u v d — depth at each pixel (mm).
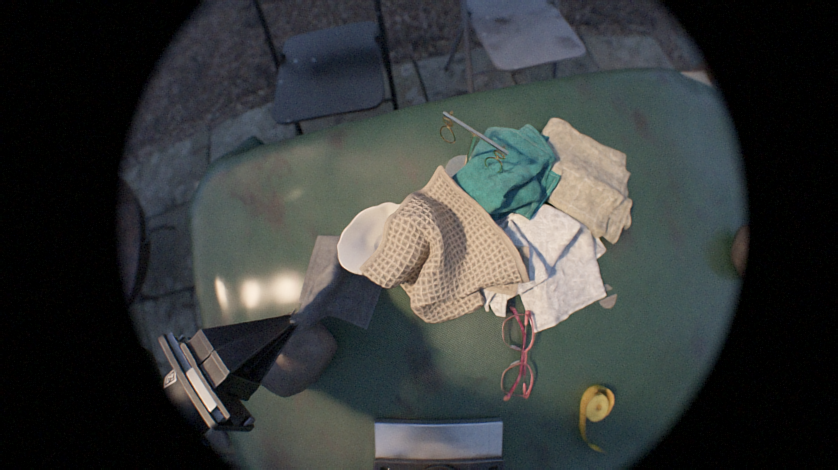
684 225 407
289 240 408
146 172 1226
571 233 353
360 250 363
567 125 413
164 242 1143
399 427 337
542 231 371
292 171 416
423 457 328
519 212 368
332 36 820
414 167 428
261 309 386
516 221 380
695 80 474
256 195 418
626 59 1341
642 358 366
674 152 436
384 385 366
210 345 184
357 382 367
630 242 403
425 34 1357
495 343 376
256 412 348
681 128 444
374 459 342
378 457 326
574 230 351
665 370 360
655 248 401
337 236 398
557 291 371
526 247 347
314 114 759
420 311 350
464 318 385
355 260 349
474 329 381
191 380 161
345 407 359
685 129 444
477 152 373
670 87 452
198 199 414
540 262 351
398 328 383
